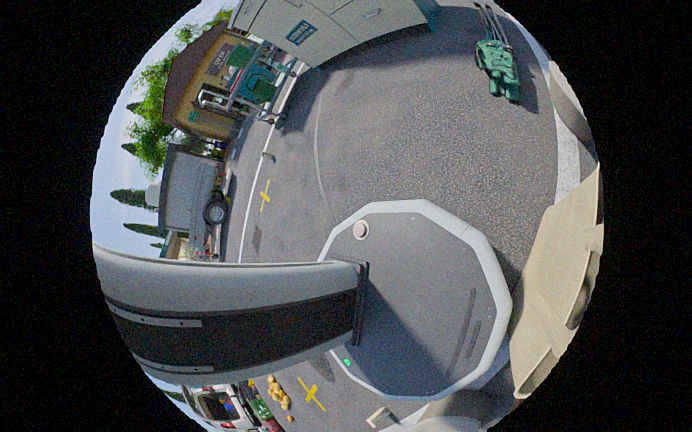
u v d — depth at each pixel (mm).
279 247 1207
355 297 358
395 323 304
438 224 284
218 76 3798
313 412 738
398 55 681
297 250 1034
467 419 145
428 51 555
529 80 251
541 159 277
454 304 237
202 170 2826
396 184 627
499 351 274
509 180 356
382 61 758
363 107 810
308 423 754
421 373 236
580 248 71
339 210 821
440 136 521
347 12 531
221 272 189
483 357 171
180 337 112
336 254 448
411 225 320
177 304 122
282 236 1200
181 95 3151
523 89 283
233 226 2661
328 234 852
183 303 128
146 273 103
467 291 227
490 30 249
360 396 548
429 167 543
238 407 2058
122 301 55
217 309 160
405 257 318
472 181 438
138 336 56
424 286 282
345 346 379
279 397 1002
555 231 172
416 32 592
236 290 185
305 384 834
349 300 343
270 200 1465
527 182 314
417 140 584
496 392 201
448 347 221
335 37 772
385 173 669
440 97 522
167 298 114
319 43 856
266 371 192
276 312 222
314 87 1280
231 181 3710
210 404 1692
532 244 290
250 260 1717
